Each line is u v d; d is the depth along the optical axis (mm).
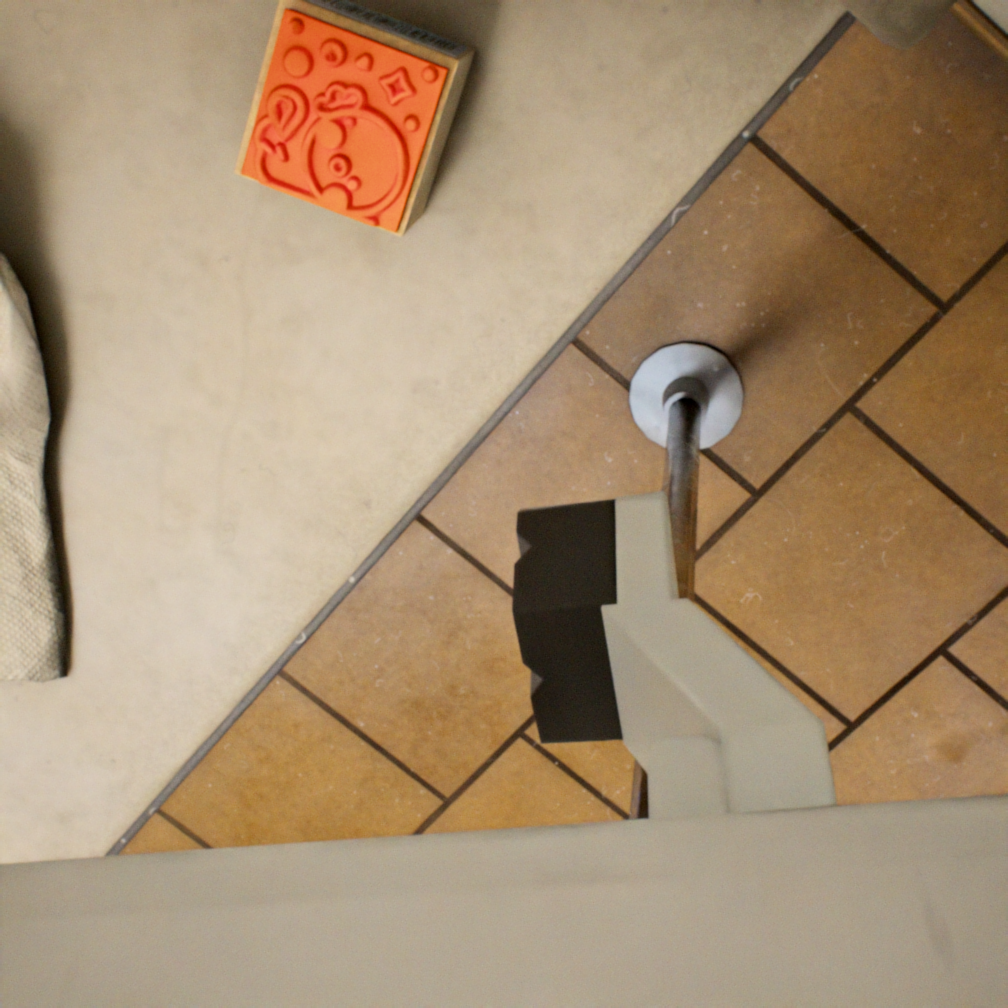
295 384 278
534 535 139
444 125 246
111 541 297
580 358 1164
